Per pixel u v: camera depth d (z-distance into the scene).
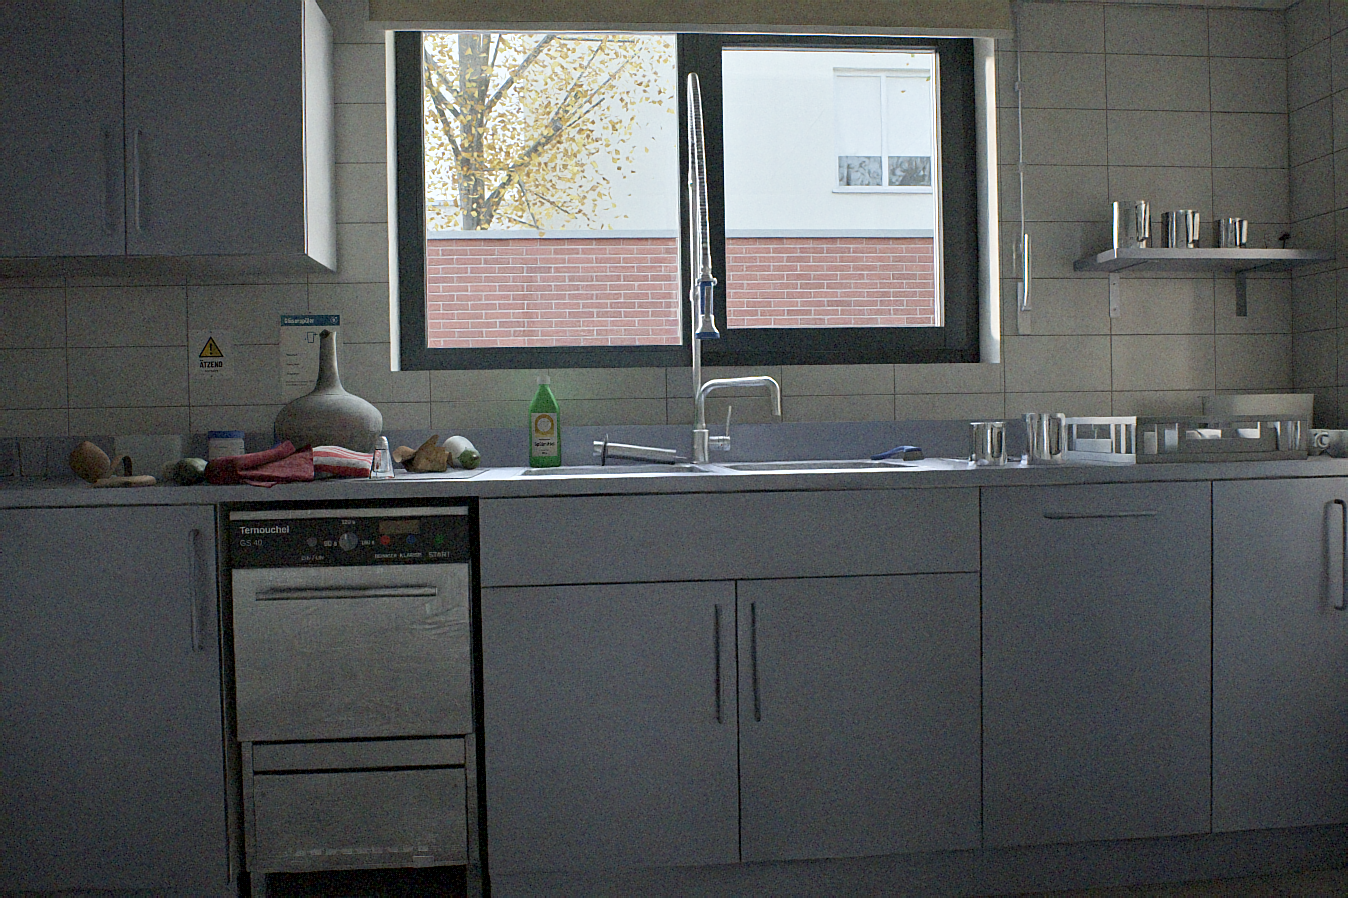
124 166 2.413
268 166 2.436
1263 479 2.257
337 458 2.227
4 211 2.388
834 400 2.880
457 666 2.130
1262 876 2.313
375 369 2.778
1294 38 2.936
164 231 2.419
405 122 2.913
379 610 2.116
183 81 2.417
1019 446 2.907
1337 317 2.801
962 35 2.870
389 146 2.805
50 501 2.044
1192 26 2.948
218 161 2.426
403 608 2.119
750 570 2.161
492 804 2.126
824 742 2.180
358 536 2.115
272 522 2.100
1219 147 2.960
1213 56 2.955
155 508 2.061
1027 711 2.215
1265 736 2.261
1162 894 2.245
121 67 2.404
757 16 2.826
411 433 2.771
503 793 2.127
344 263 2.767
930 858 2.255
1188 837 2.303
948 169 3.023
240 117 2.429
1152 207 2.946
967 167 3.046
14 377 2.702
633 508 2.139
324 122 2.641
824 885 2.236
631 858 2.151
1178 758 2.245
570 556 2.130
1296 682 2.265
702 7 2.814
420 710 2.126
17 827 2.049
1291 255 2.731
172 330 2.733
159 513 2.062
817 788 2.180
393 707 2.121
